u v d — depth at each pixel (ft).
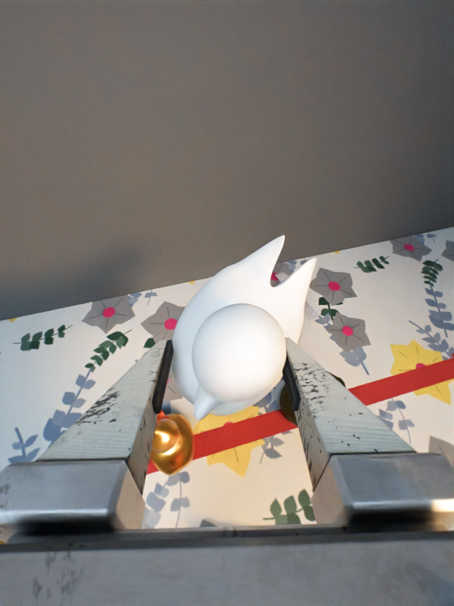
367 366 1.303
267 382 0.280
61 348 1.338
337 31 0.797
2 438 1.097
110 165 0.932
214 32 0.723
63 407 1.172
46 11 0.613
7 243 1.067
